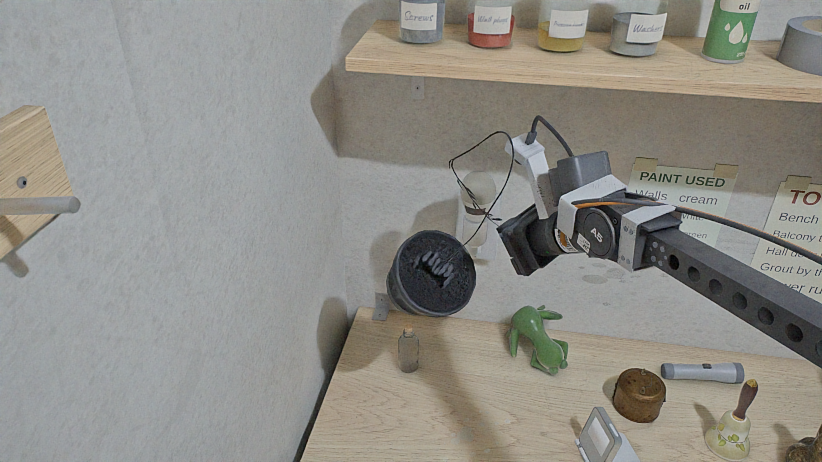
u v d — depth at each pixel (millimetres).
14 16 400
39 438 462
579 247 729
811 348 498
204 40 643
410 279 891
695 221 1126
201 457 735
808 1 913
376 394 1162
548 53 889
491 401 1150
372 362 1230
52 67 437
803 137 1017
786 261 1136
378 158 1175
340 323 1343
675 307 1235
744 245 1137
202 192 672
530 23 998
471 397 1157
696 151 1061
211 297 718
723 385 1185
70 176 466
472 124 1106
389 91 1100
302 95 956
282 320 970
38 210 359
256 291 852
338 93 1119
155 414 622
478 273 1275
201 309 697
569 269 1231
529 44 924
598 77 823
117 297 539
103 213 509
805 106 991
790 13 925
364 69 874
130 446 583
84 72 470
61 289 469
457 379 1194
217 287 731
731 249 1146
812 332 494
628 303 1249
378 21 1022
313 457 1047
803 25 841
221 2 671
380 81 1093
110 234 521
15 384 433
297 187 976
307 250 1060
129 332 563
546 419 1116
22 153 394
